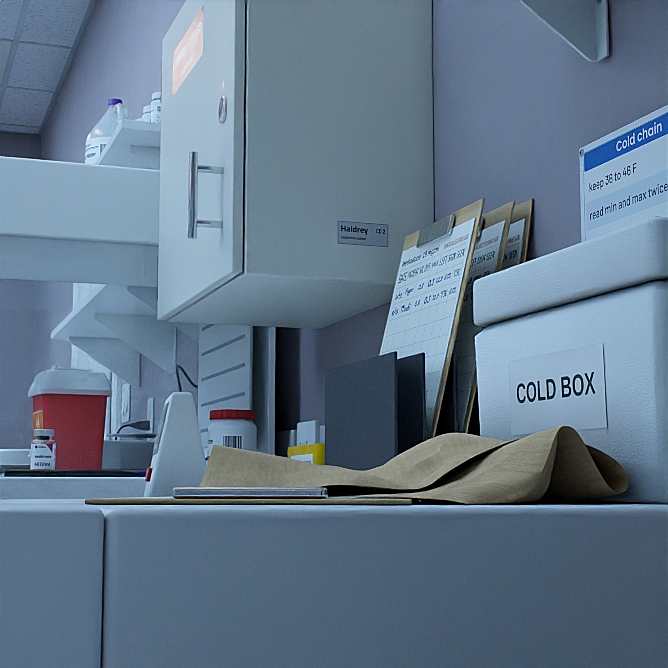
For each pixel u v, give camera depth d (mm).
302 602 555
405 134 1588
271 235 1510
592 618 603
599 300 739
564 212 1275
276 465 742
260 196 1511
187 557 540
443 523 583
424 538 578
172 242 1829
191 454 965
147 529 535
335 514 566
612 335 718
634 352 697
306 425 1733
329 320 1903
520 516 597
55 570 520
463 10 1532
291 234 1519
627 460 702
